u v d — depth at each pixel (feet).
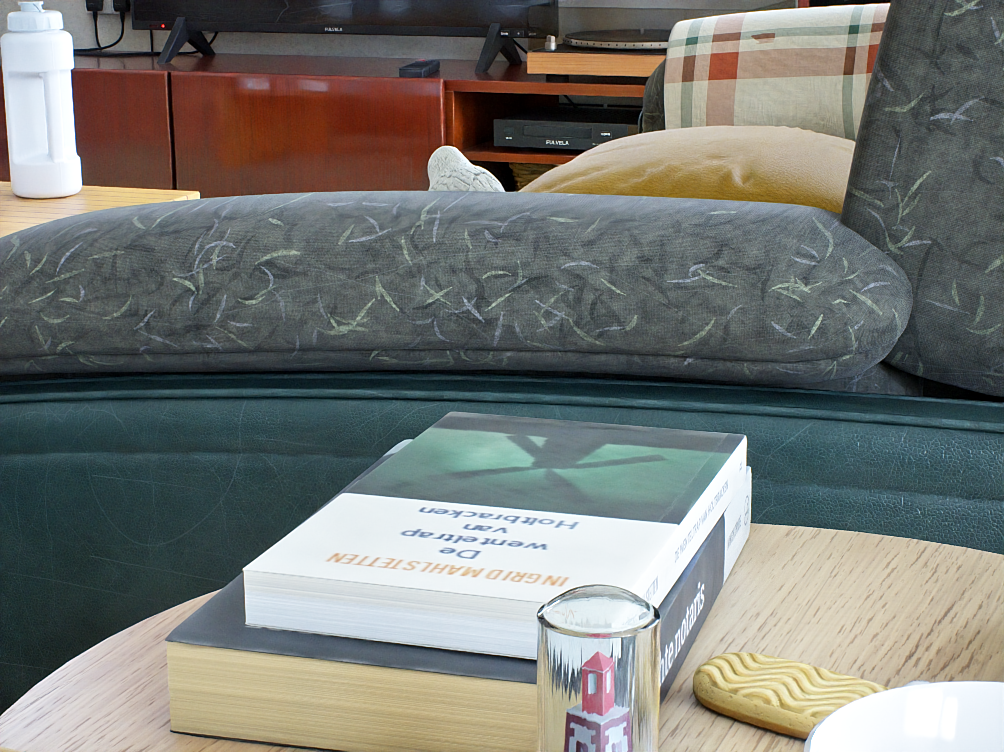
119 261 3.338
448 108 12.196
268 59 13.607
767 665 2.043
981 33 2.844
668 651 2.037
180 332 3.308
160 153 12.952
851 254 2.940
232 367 3.349
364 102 12.315
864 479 2.891
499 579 1.938
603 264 3.020
